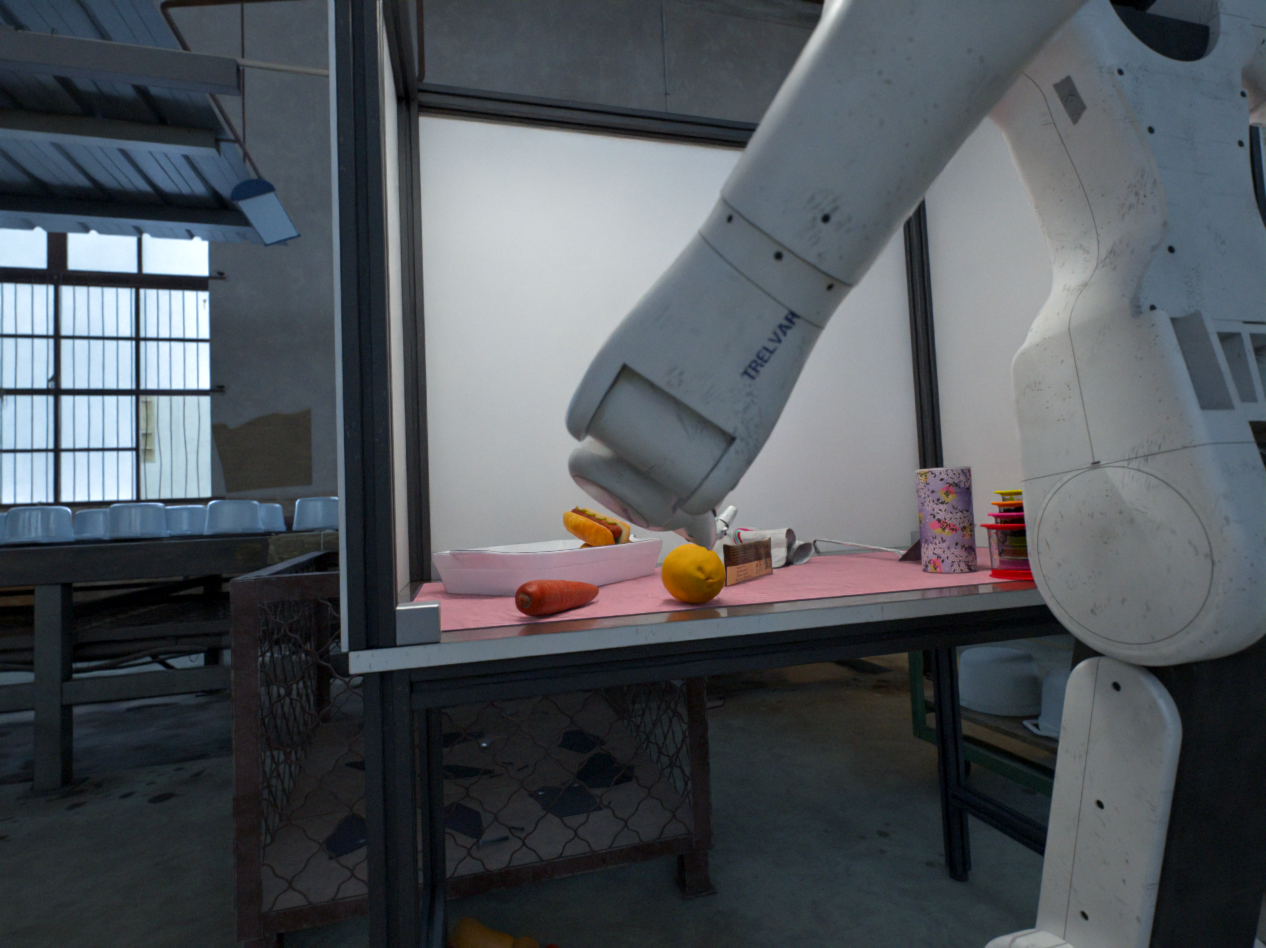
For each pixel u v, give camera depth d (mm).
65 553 2310
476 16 6281
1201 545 405
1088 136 503
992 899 1436
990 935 1319
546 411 1373
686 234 1482
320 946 1379
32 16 2582
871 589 836
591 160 1434
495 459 1340
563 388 1386
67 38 2132
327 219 5807
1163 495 426
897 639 748
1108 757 502
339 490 592
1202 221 473
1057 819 547
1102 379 463
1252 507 396
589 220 1424
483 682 633
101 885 1658
